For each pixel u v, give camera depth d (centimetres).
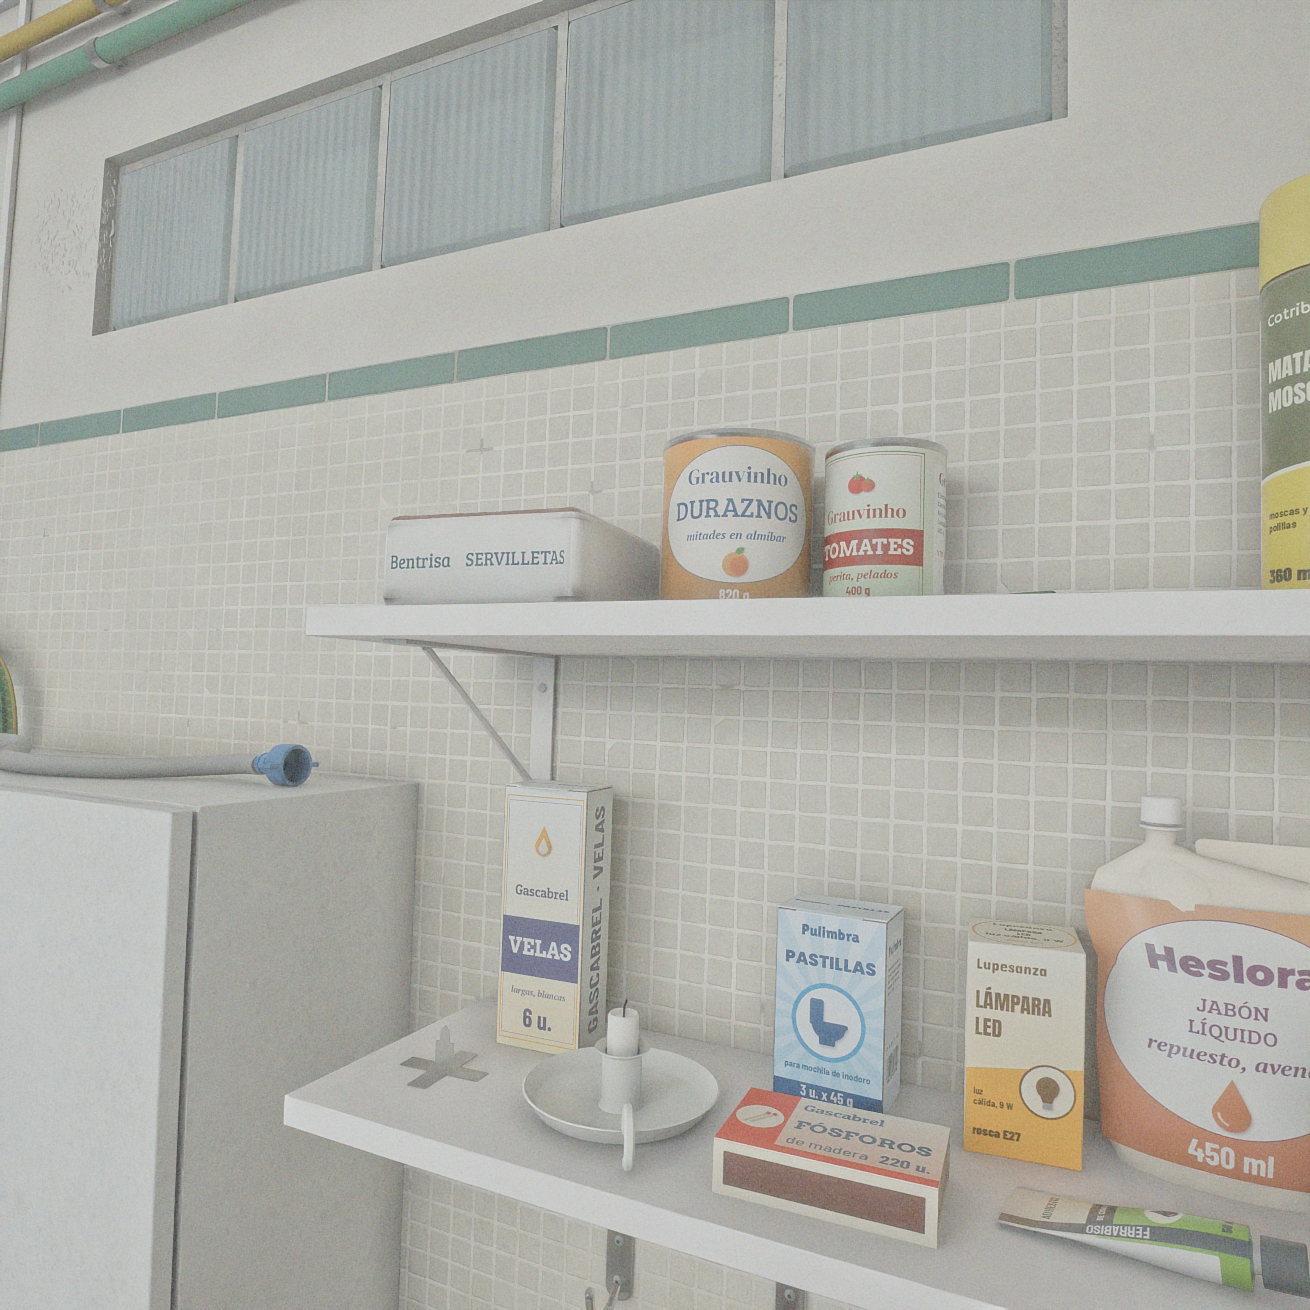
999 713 57.6
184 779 73.0
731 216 67.5
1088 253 56.8
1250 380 52.7
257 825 61.7
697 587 54.6
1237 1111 45.2
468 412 77.0
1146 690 54.2
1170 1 55.5
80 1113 58.1
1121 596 36.3
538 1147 48.8
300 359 86.0
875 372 62.3
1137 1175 47.5
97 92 102.5
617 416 70.8
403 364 80.4
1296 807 50.6
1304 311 45.0
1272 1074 44.7
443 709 76.4
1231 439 53.0
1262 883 46.7
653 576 63.8
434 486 78.2
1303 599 33.6
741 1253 41.5
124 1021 56.7
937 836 58.9
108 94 101.6
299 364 86.0
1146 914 48.8
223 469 89.7
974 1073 49.8
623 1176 46.1
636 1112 52.7
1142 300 55.4
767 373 65.6
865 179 63.3
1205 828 52.5
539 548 53.6
